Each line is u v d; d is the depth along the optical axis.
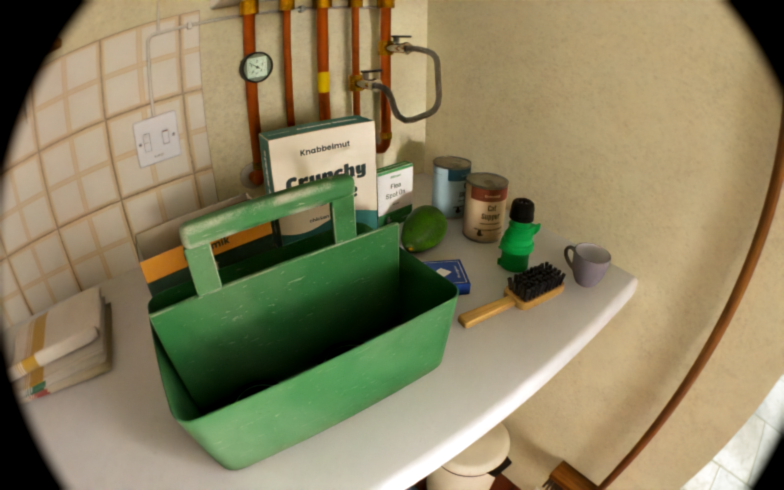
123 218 0.553
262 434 0.299
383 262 0.434
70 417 0.304
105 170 0.492
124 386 0.374
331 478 0.316
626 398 0.674
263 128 0.676
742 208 0.385
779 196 0.317
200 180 0.633
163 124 0.529
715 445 0.482
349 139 0.544
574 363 0.777
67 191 0.448
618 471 0.679
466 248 0.669
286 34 0.551
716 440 0.480
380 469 0.327
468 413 0.385
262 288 0.348
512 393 0.407
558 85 0.593
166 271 0.411
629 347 0.644
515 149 0.730
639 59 0.445
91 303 0.447
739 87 0.318
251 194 0.723
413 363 0.393
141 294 0.540
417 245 0.621
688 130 0.426
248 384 0.375
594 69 0.521
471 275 0.601
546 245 0.682
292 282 0.368
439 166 0.713
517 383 0.418
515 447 1.053
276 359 0.396
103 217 0.522
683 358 0.540
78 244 0.500
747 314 0.410
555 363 0.448
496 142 0.763
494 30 0.646
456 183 0.721
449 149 0.884
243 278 0.332
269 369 0.395
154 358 0.425
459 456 0.891
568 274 0.603
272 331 0.377
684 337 0.532
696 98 0.392
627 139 0.526
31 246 0.418
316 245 0.488
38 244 0.430
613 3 0.429
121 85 0.445
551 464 0.934
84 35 0.344
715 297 0.463
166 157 0.560
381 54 0.684
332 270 0.393
